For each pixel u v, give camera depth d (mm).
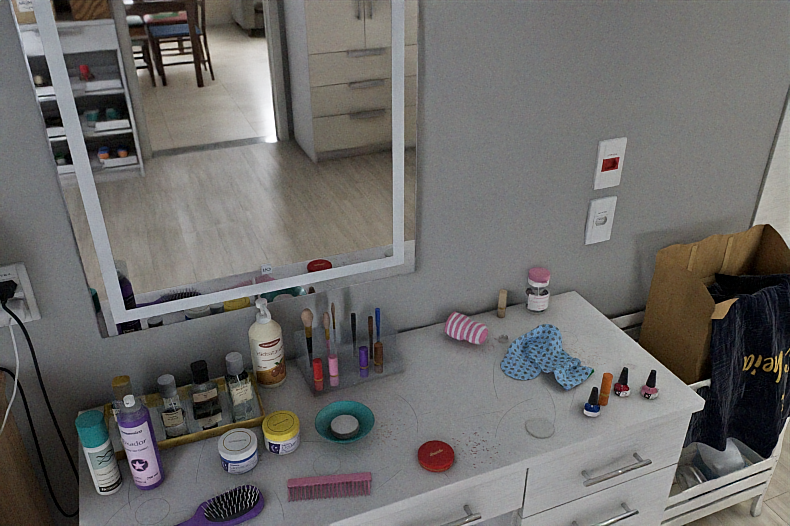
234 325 1446
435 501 1244
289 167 1292
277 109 1230
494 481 1283
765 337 1609
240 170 1258
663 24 1497
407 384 1455
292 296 1430
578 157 1583
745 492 1973
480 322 1651
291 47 1188
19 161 1138
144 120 1153
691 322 1652
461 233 1559
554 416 1367
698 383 1618
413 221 1456
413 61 1285
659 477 1502
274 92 1214
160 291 1312
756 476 1952
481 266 1628
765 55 1652
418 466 1256
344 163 1331
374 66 1261
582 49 1449
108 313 1293
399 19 1236
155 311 1327
